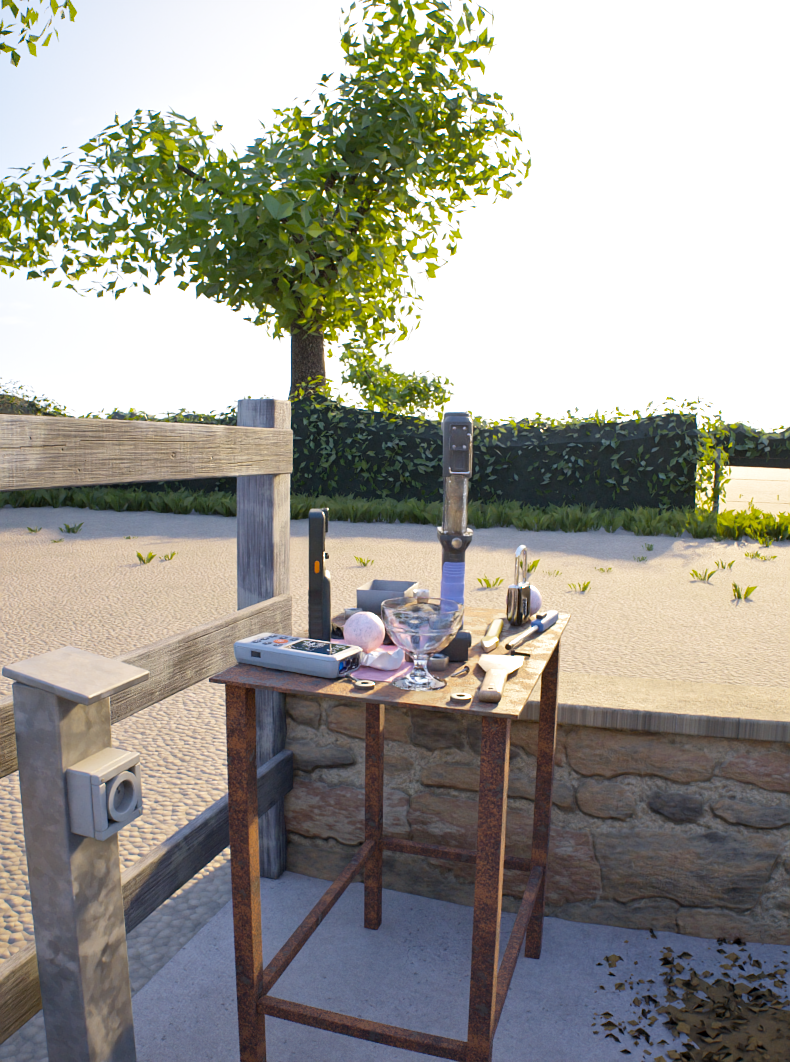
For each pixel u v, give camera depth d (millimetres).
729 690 1669
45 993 928
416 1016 1326
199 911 1653
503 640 1258
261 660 1069
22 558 6861
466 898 1699
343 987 1404
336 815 1773
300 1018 1048
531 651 1190
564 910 1641
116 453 1149
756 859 1511
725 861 1526
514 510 11089
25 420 966
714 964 1459
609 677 1778
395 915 1655
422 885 1734
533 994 1387
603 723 1564
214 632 1442
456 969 1466
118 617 4602
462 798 1690
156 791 2263
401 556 7553
